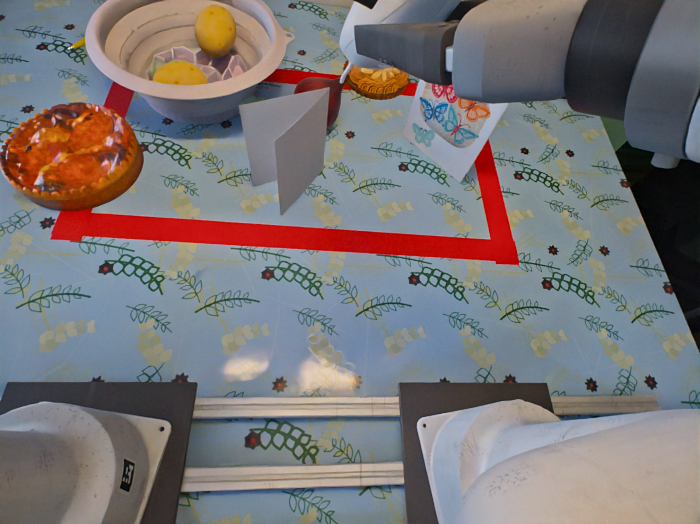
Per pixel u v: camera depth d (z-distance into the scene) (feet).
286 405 1.288
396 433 1.347
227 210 1.659
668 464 0.455
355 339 1.479
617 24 0.436
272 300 1.504
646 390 1.545
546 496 0.425
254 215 1.666
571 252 1.806
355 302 1.547
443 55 0.554
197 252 1.553
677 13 0.372
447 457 1.109
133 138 1.625
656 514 0.406
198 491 1.194
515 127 2.146
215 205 1.662
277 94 2.013
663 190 4.358
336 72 2.152
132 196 1.628
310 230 1.669
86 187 1.483
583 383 1.522
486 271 1.696
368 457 1.301
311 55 2.188
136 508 1.048
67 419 0.949
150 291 1.456
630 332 1.655
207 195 1.679
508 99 0.537
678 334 1.683
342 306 1.532
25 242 1.476
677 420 0.540
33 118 1.621
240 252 1.578
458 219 1.804
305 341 1.449
